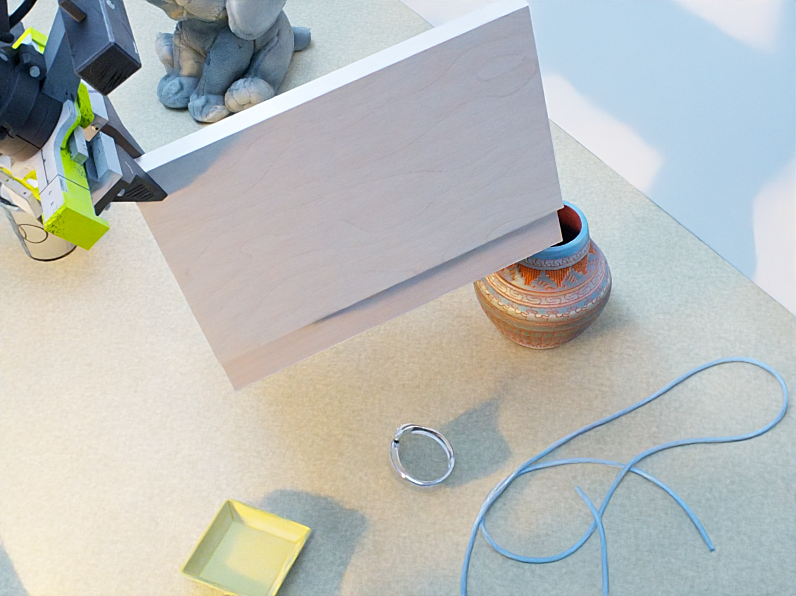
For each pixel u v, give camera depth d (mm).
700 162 1309
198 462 1172
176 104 1531
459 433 1189
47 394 1235
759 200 1255
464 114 912
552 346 1238
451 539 1106
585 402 1211
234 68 1494
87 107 785
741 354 1249
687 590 1064
